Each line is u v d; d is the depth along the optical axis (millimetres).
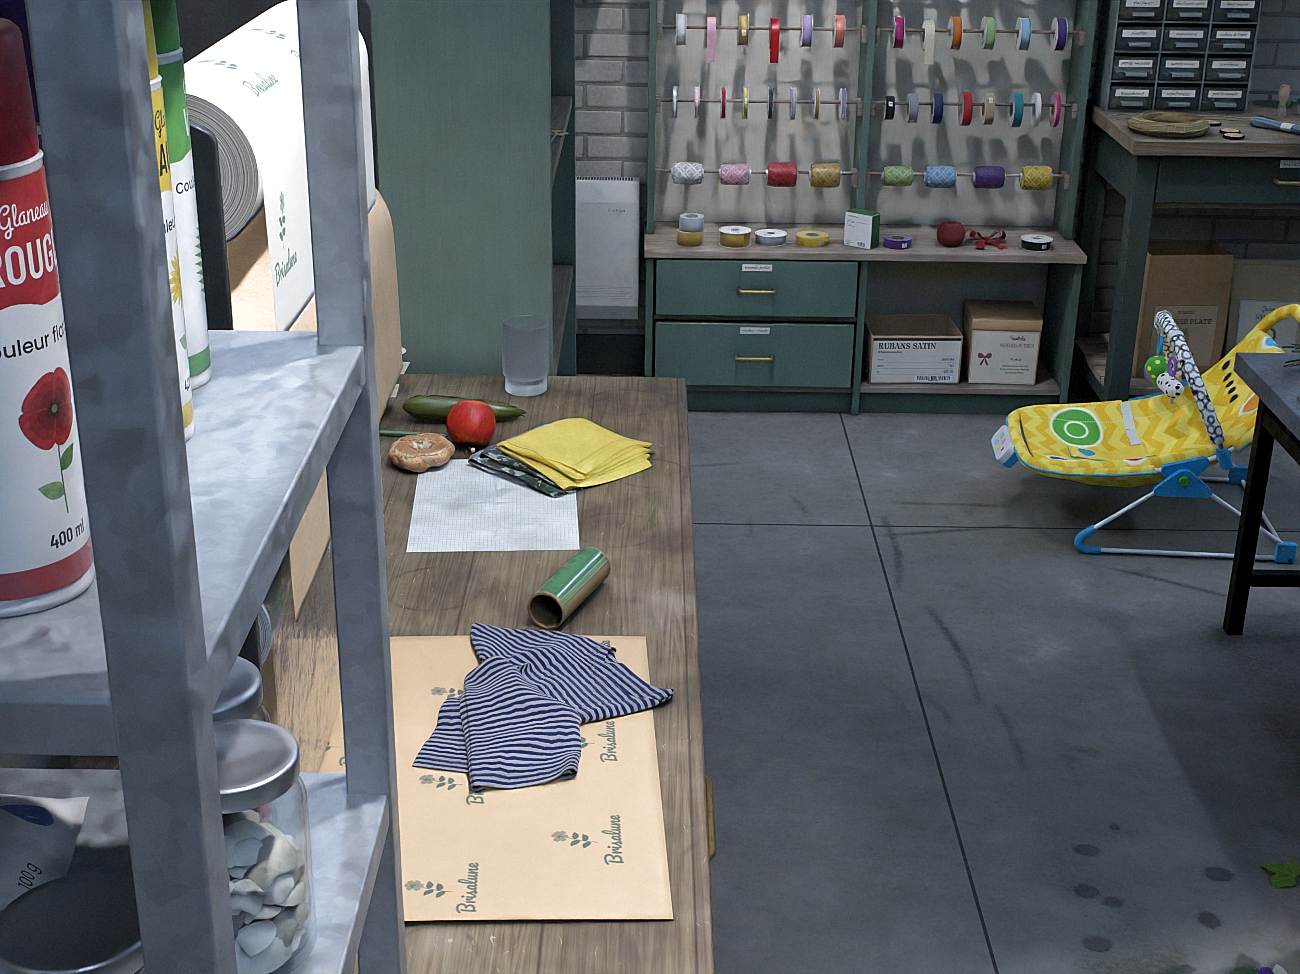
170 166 917
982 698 3573
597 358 5402
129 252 580
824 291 4945
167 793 663
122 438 606
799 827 3133
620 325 5379
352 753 1156
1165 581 4095
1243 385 4366
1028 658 3735
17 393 680
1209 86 5025
